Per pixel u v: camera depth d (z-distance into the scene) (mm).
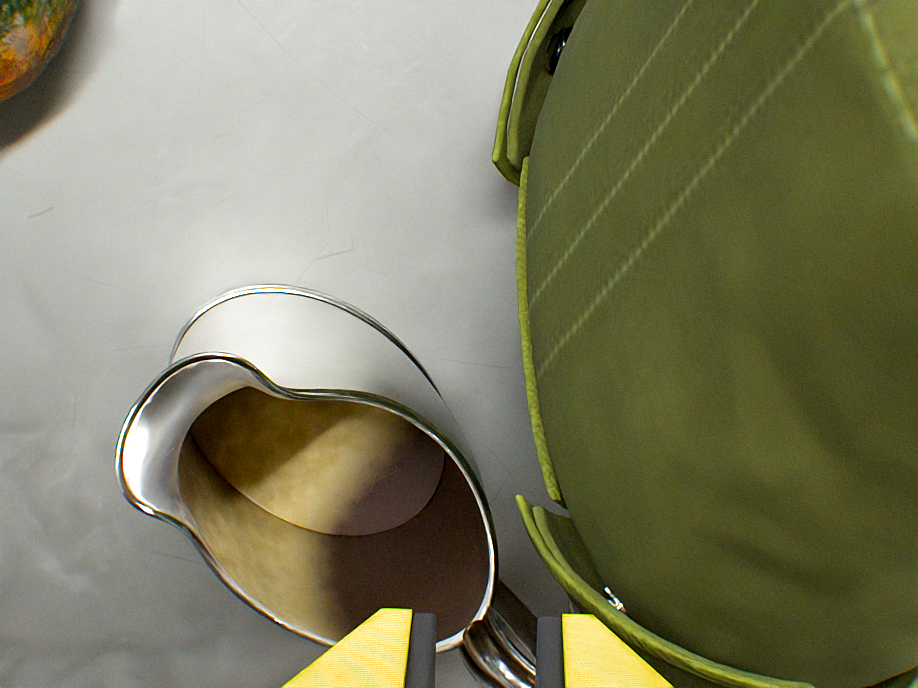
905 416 322
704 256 350
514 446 510
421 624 182
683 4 357
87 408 498
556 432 422
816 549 363
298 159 492
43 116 484
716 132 341
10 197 487
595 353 399
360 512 507
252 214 493
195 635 510
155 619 509
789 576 375
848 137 302
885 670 408
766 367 341
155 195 490
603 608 406
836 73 302
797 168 315
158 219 491
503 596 471
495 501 512
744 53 329
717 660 409
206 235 493
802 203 315
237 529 479
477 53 492
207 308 491
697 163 349
